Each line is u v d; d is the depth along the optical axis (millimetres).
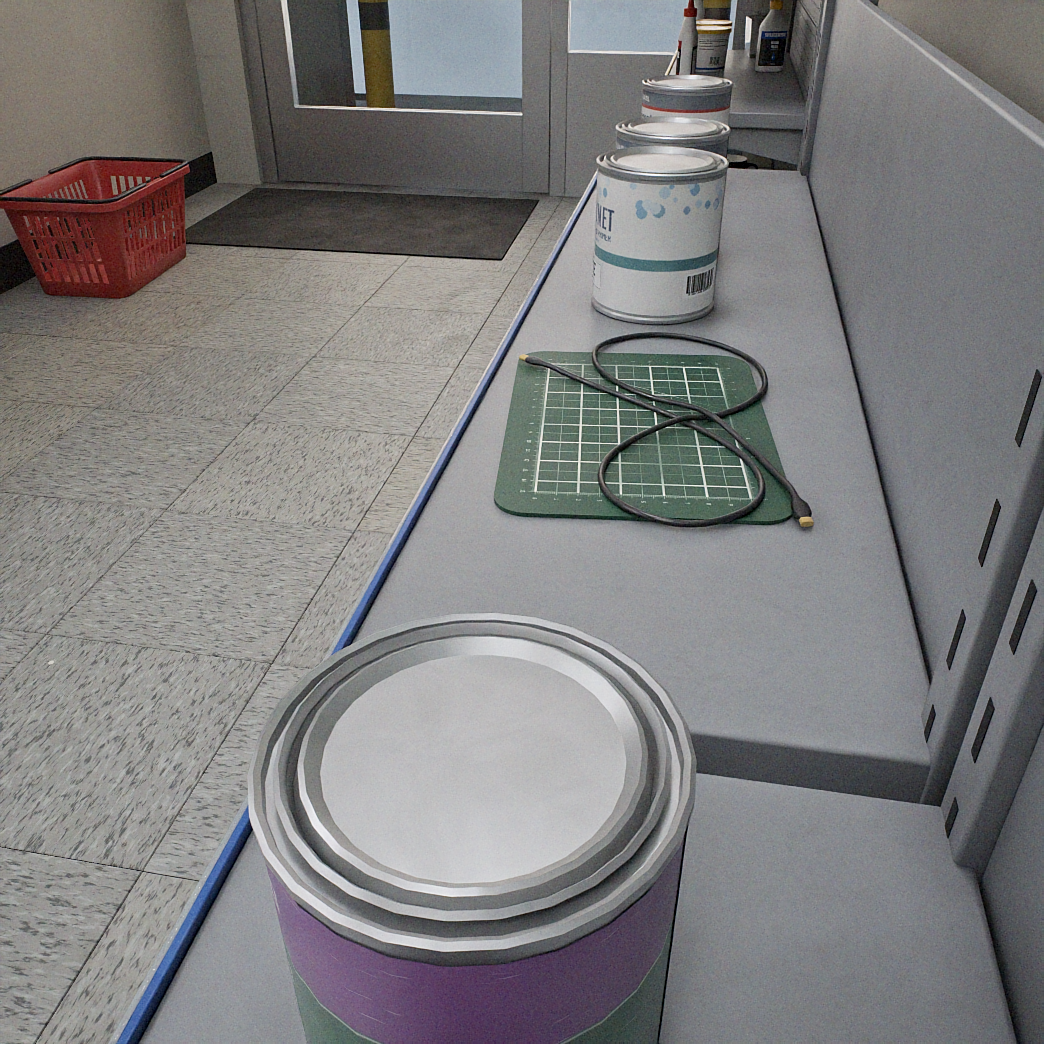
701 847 355
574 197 3063
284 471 1565
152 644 1196
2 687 1130
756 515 545
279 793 219
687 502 557
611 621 468
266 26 2969
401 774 228
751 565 508
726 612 474
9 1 2227
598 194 789
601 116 2923
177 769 1022
